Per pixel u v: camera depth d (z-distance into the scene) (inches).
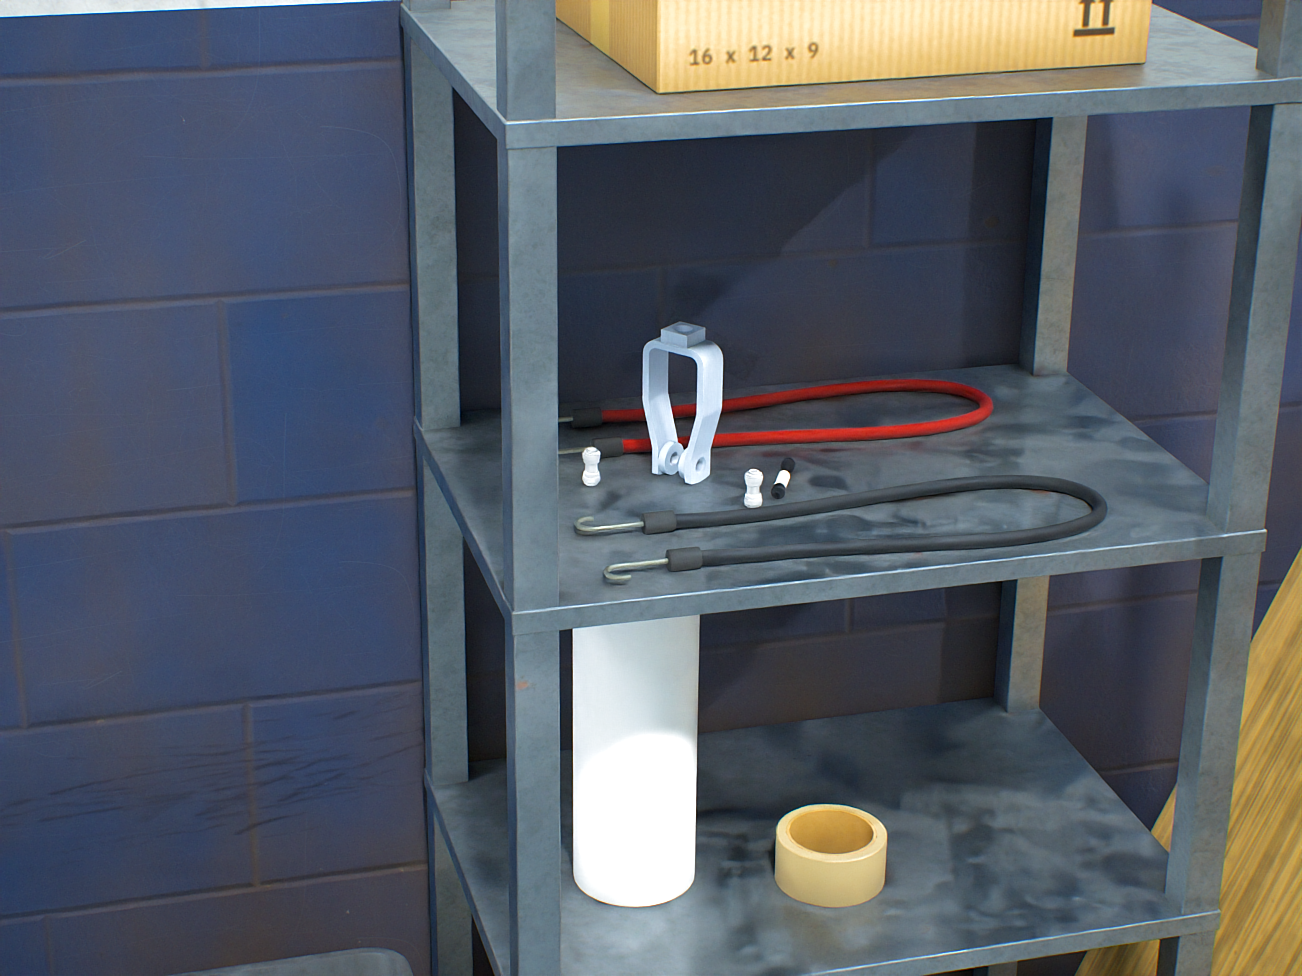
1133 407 94.60
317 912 93.27
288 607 87.98
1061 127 86.97
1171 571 98.12
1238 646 78.86
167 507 85.21
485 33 75.79
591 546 75.50
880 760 92.54
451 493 79.46
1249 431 75.74
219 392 84.11
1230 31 89.46
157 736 88.53
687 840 82.95
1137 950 100.45
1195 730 80.35
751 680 94.62
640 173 85.26
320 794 91.31
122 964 91.79
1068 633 97.90
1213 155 91.27
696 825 87.87
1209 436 96.10
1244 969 94.06
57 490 83.86
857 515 78.04
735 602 72.92
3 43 77.61
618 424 85.39
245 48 79.78
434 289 82.81
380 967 91.14
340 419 85.72
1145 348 93.72
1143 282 92.56
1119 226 91.34
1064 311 89.93
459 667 88.71
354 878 93.14
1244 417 75.48
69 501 84.14
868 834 84.61
